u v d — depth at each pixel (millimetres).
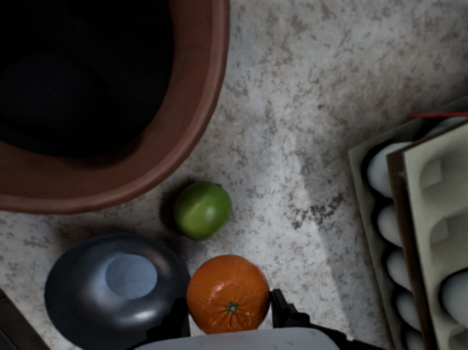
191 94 216
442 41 289
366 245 342
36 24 217
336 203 320
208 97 204
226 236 309
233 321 201
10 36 218
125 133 246
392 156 240
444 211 237
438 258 259
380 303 370
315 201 315
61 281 260
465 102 286
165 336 175
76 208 211
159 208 289
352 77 284
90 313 287
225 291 198
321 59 275
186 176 284
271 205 308
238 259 217
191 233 259
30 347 1176
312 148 297
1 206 203
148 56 234
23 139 237
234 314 199
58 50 224
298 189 307
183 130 213
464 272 257
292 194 308
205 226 256
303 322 177
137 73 236
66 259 250
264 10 256
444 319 271
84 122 203
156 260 293
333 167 307
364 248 343
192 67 217
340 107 290
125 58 232
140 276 298
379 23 275
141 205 285
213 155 282
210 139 278
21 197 207
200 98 207
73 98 193
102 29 224
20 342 1163
